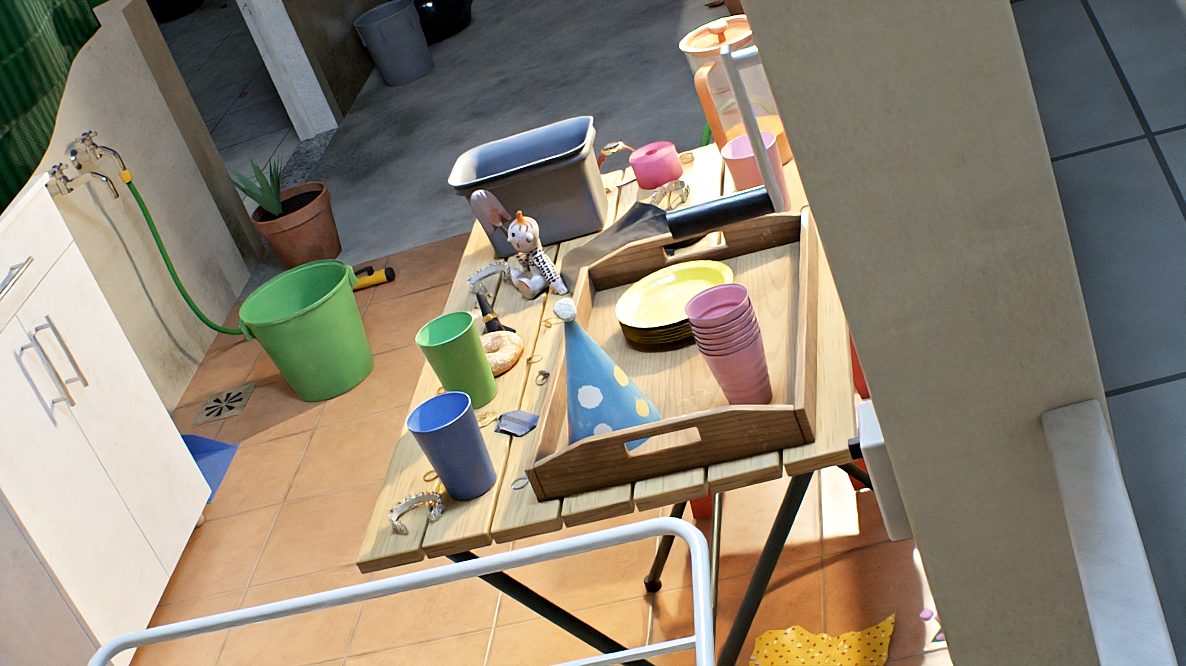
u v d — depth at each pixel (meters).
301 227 4.554
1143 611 0.844
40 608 2.953
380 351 4.017
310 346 3.789
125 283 4.073
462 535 1.745
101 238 4.010
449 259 4.367
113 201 4.113
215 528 3.526
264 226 4.552
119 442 3.245
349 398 3.851
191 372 4.296
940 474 1.073
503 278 2.267
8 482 2.838
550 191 2.276
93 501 3.095
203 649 3.116
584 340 1.741
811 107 0.948
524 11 6.253
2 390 2.892
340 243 4.763
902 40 0.921
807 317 1.807
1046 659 1.148
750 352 1.698
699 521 2.921
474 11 6.517
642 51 5.323
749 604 1.815
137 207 4.230
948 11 0.909
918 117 0.945
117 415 3.265
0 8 0.419
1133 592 0.860
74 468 3.060
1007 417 1.045
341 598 1.133
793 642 2.529
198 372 4.310
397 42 5.872
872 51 0.927
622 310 1.974
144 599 3.179
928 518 1.092
